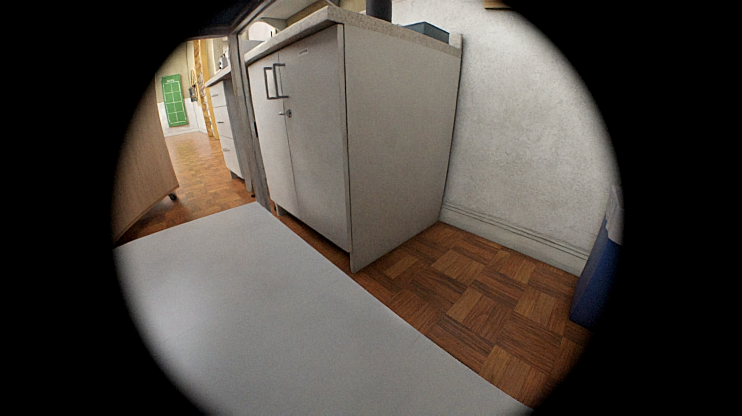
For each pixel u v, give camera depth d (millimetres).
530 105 704
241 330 340
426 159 864
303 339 331
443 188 1052
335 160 616
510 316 616
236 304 387
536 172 765
